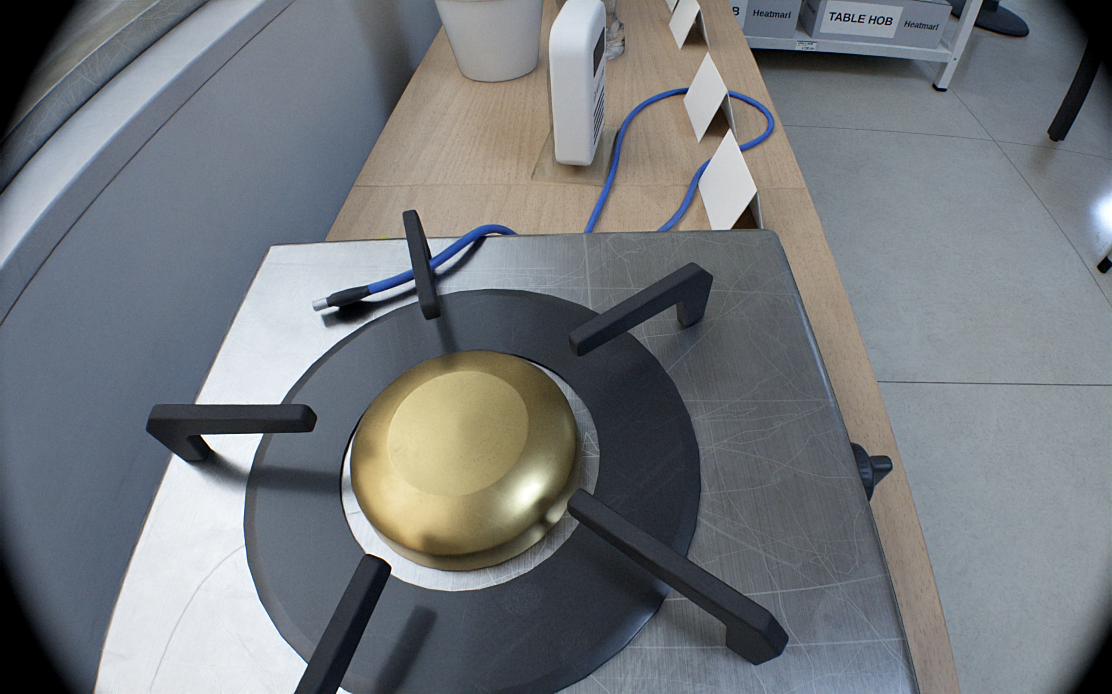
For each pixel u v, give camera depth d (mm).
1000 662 578
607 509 182
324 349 283
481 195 489
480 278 312
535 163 517
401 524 201
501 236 335
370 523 210
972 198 1131
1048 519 684
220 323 430
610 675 186
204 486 236
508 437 218
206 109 395
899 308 936
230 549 217
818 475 230
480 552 201
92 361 303
